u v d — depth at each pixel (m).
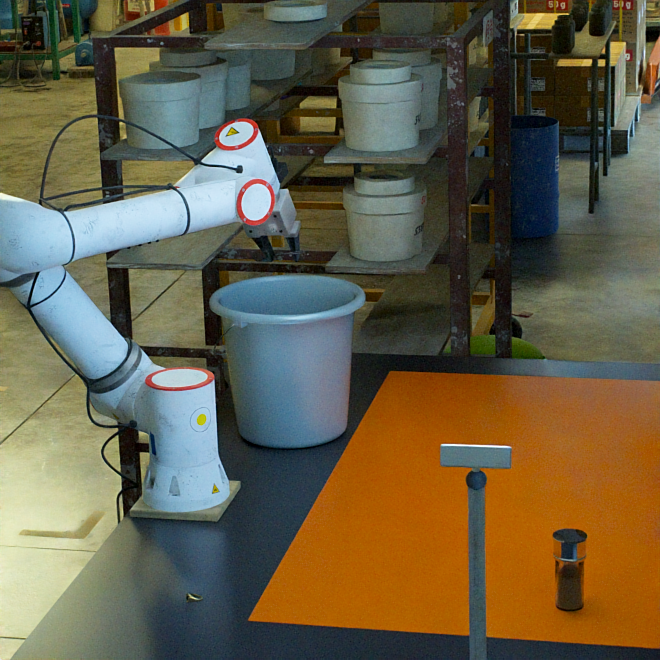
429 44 4.114
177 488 3.169
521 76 10.153
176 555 3.023
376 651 2.678
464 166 4.163
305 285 3.604
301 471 3.359
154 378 3.178
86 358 3.180
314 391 3.426
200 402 3.140
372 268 4.090
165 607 2.839
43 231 2.924
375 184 4.101
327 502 3.214
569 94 10.123
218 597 2.867
